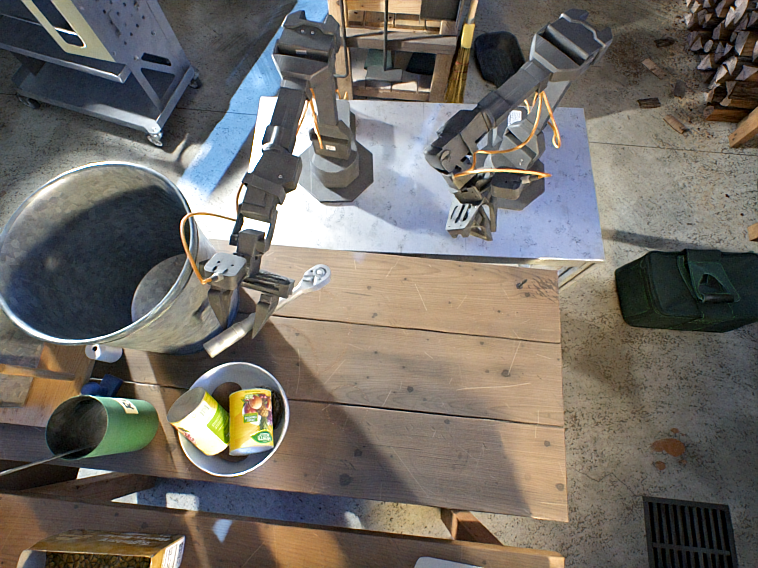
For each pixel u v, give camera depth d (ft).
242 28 7.051
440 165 2.235
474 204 2.389
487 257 3.477
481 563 2.442
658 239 5.798
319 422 2.786
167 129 6.388
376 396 2.840
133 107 6.022
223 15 7.146
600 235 3.517
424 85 6.189
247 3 7.237
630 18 7.129
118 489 4.106
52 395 2.781
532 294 3.075
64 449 2.294
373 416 2.799
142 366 2.904
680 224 5.873
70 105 5.885
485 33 6.685
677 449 4.921
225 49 6.902
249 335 2.975
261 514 4.703
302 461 2.709
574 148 3.797
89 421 2.568
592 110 6.507
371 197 3.633
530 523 4.676
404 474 2.684
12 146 6.287
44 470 3.442
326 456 2.719
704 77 6.650
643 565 4.546
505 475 2.683
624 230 5.842
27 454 2.721
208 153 6.248
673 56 6.859
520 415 2.801
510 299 3.062
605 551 4.588
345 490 2.654
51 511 2.528
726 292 4.841
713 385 5.162
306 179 3.657
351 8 5.018
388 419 2.792
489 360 2.919
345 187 3.629
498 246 3.484
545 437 2.757
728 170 6.158
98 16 4.606
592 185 3.673
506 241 3.499
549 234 3.520
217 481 2.671
